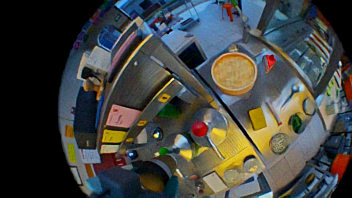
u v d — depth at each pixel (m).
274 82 0.368
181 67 0.179
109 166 0.774
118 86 0.106
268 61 0.329
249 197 0.327
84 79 0.081
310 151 0.781
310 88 0.273
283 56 0.338
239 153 0.372
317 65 0.265
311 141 0.811
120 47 0.108
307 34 0.277
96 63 0.096
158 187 0.104
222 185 0.351
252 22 1.084
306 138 0.866
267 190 0.315
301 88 0.314
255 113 0.350
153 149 0.510
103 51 0.104
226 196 0.781
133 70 0.108
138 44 0.090
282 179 0.875
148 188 0.100
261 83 0.388
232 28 1.549
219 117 0.268
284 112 0.336
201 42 1.699
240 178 0.346
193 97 0.432
